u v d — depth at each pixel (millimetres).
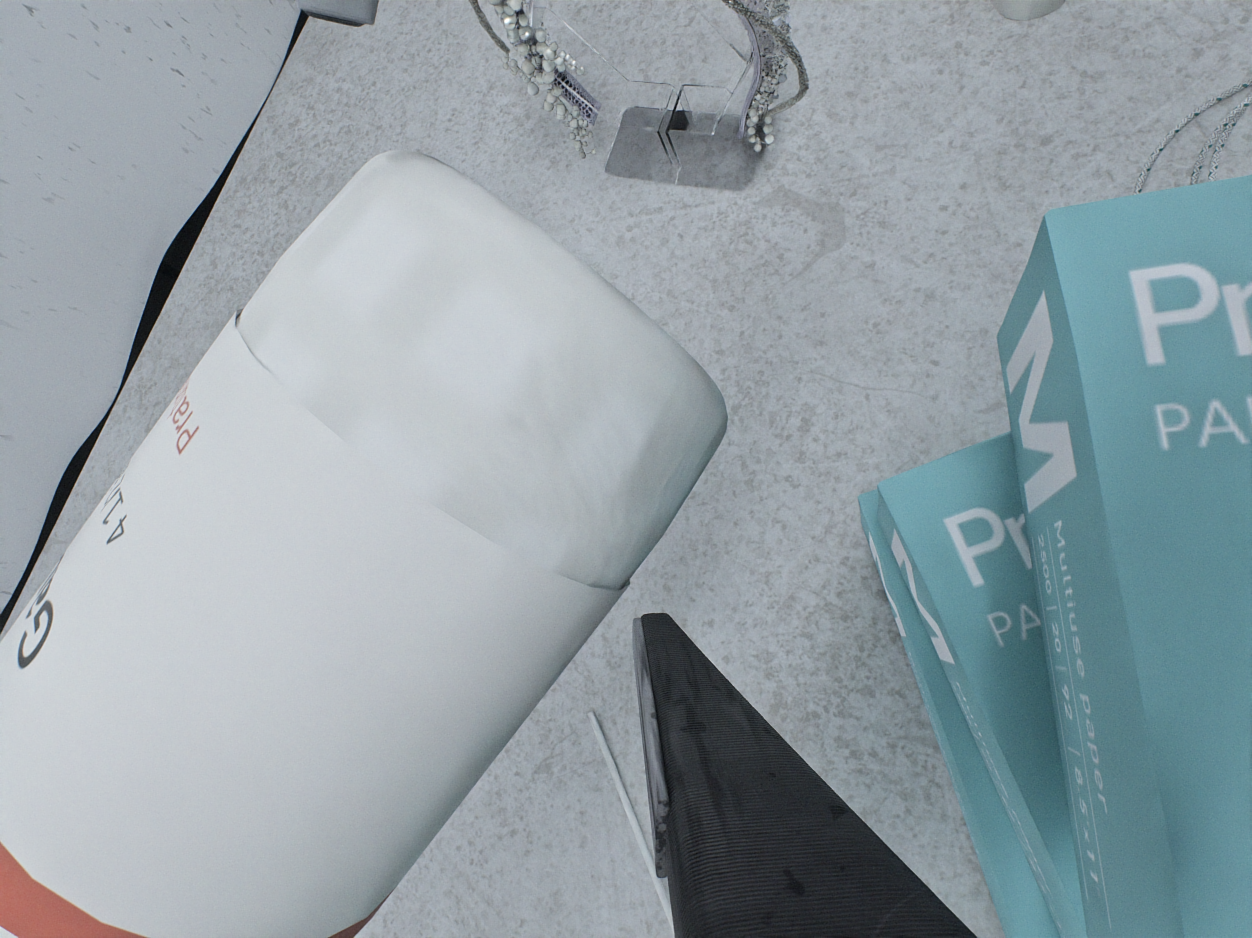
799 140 425
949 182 391
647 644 91
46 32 456
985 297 371
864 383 380
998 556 179
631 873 361
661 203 445
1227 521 115
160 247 576
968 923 313
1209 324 123
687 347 417
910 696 340
